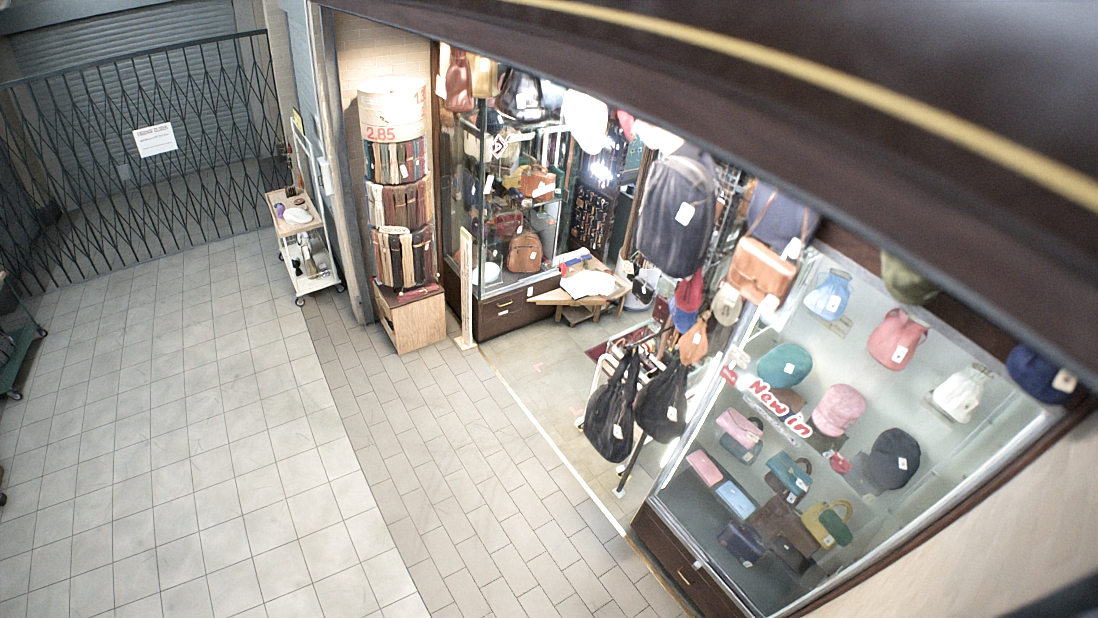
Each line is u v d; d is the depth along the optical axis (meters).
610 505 2.819
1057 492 0.578
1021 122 0.211
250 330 3.814
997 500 0.798
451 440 3.144
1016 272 0.251
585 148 1.684
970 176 0.250
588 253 4.424
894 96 0.279
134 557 2.184
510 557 2.522
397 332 3.582
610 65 0.555
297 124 3.633
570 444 3.178
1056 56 0.182
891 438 1.430
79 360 3.307
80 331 3.578
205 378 3.345
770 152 0.411
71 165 5.082
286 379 3.431
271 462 2.855
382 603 2.244
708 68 0.415
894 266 0.877
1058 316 0.231
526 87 1.841
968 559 0.717
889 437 1.427
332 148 2.959
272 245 4.869
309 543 2.461
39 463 2.508
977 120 0.235
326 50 2.553
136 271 4.357
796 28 0.325
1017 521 0.644
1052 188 0.206
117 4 4.302
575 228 4.532
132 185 5.766
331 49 2.566
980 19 0.211
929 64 0.249
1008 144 0.222
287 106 4.380
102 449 2.703
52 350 3.350
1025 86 0.202
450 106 1.984
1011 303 0.258
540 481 2.938
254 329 3.828
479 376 3.621
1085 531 0.435
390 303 3.437
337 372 3.538
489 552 2.538
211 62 5.517
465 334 3.832
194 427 2.979
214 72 5.619
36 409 2.848
